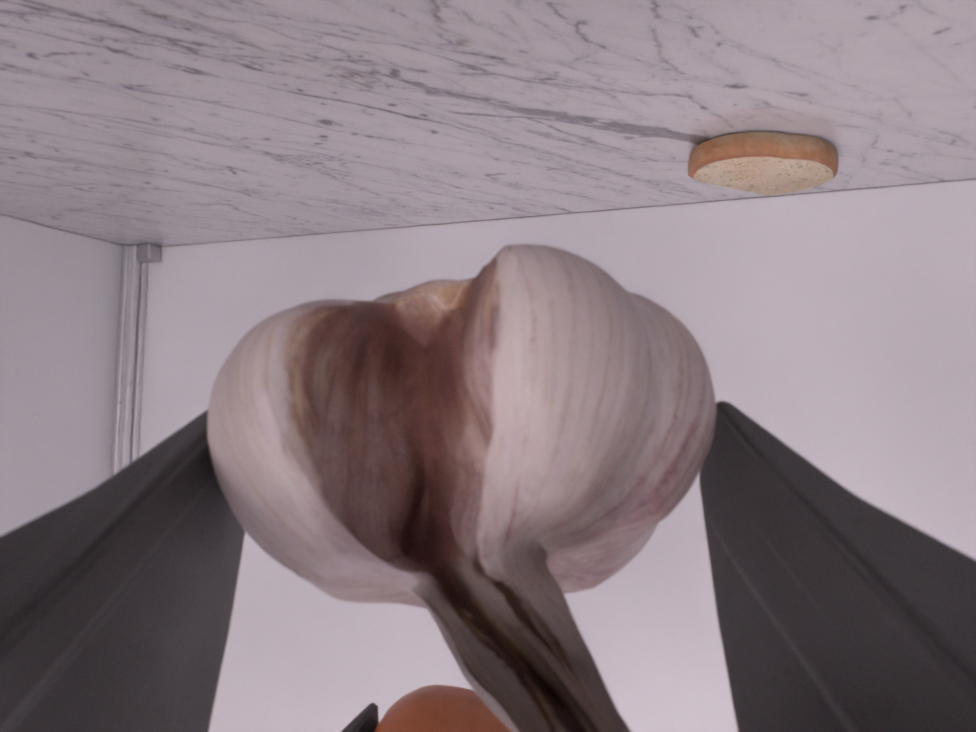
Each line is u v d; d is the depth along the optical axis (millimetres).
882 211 614
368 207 717
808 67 417
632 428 81
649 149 546
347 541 81
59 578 64
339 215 748
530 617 84
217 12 378
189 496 86
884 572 66
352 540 81
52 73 452
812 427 625
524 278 79
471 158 575
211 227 812
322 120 510
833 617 72
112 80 459
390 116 500
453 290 101
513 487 78
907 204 608
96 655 68
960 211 593
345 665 782
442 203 697
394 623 763
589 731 81
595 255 705
